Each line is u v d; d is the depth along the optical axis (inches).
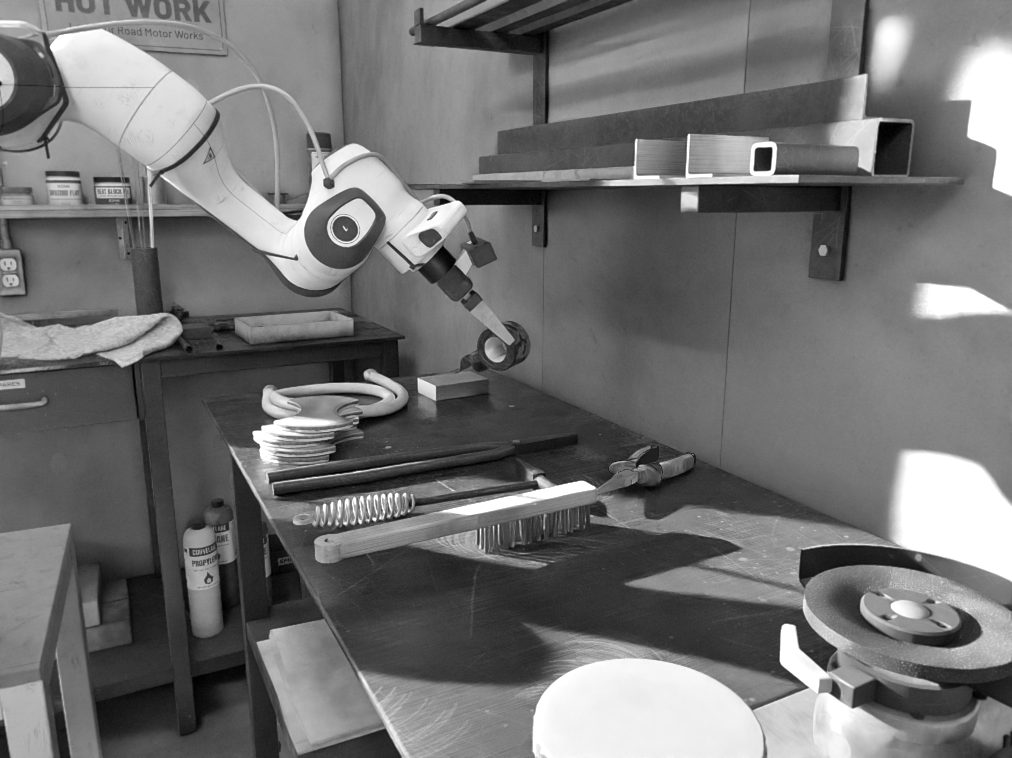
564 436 41.14
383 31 74.73
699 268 39.14
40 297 78.66
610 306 46.29
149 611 79.96
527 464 36.21
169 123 35.30
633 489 35.22
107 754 69.77
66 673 46.90
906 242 29.06
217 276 85.98
